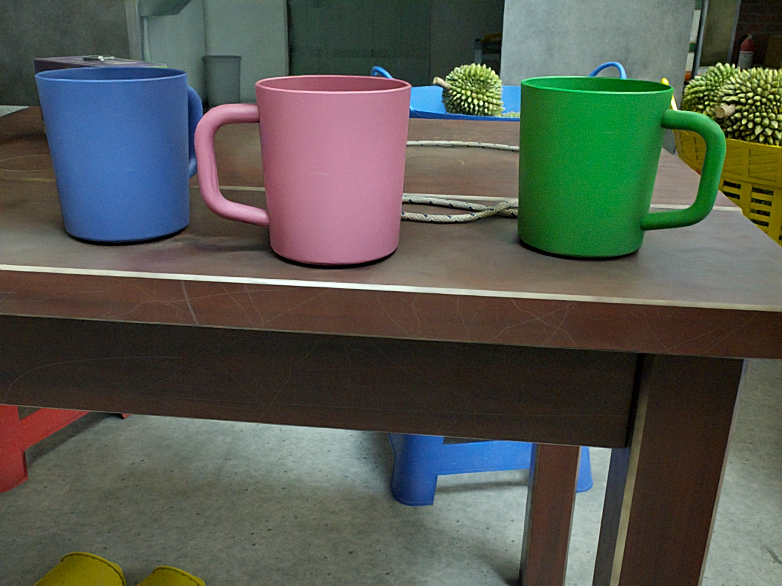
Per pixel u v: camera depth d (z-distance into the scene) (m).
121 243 0.444
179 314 0.404
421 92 2.448
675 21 3.352
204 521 1.181
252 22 5.478
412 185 0.585
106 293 0.404
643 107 0.394
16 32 3.678
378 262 0.420
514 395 0.452
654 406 0.432
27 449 1.356
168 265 0.410
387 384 0.459
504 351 0.443
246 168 0.631
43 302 0.410
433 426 0.465
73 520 1.177
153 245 0.442
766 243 0.465
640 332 0.380
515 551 1.128
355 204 0.394
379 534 1.159
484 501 1.239
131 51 3.672
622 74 2.255
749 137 1.621
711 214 0.525
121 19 3.604
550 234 0.428
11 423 1.244
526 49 3.459
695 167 1.797
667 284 0.395
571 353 0.439
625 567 0.473
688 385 0.425
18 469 1.258
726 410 0.428
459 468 1.223
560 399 0.450
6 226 0.472
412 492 1.222
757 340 0.375
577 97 0.393
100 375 0.478
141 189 0.429
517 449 1.231
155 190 0.435
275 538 1.147
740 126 1.624
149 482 1.272
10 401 0.492
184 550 1.119
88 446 1.368
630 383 0.441
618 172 0.405
